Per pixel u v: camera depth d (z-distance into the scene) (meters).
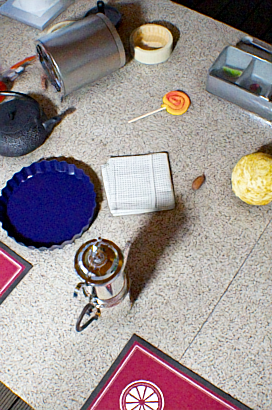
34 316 1.024
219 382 0.945
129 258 1.081
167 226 1.115
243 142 1.220
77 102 1.301
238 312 1.013
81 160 1.210
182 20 1.446
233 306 1.020
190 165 1.192
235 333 0.992
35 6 1.447
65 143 1.237
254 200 1.070
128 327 1.007
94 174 1.189
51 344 0.994
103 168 1.186
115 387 0.944
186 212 1.131
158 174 1.168
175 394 0.934
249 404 0.922
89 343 0.993
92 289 0.844
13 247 1.103
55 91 1.324
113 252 0.818
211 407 0.919
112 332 1.003
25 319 1.021
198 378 0.948
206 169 1.185
